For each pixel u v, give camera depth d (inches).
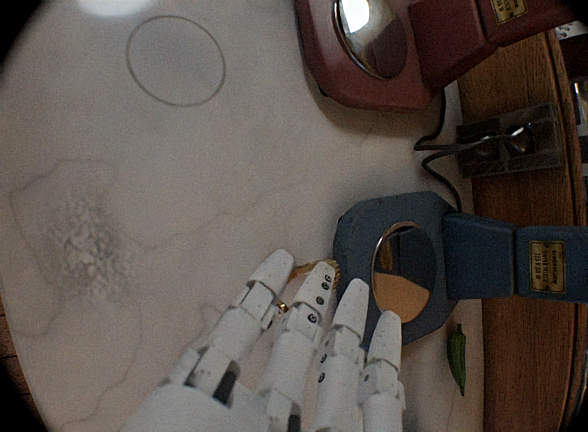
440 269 12.57
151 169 7.43
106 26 6.81
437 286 12.41
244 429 2.07
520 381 14.90
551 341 13.46
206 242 8.15
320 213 10.37
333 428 2.97
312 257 10.11
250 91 9.06
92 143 6.68
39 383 5.71
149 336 7.22
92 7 6.59
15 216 5.72
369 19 10.56
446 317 12.75
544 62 12.18
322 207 10.43
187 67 8.00
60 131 6.28
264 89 9.33
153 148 7.47
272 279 4.35
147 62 7.40
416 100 12.10
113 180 6.93
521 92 13.33
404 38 11.70
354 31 10.08
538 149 12.14
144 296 7.22
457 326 14.50
